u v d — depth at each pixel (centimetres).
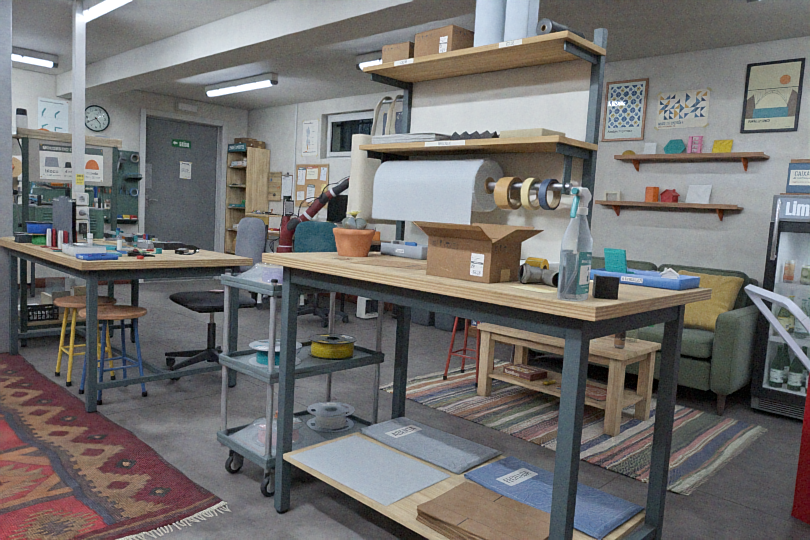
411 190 210.3
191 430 282.6
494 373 361.6
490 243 151.2
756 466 278.6
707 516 227.6
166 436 273.8
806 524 225.8
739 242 412.9
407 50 214.5
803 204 336.4
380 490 185.2
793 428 335.8
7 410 292.8
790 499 246.2
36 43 518.9
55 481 224.3
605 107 474.0
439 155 228.5
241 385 356.0
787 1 327.1
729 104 414.6
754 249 406.8
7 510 202.3
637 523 175.4
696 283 170.4
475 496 173.8
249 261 344.1
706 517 226.8
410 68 212.7
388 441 221.9
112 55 547.5
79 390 323.6
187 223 793.2
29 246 339.6
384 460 207.6
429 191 204.6
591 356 314.2
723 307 374.1
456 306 153.9
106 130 699.6
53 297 447.6
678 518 224.7
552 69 194.7
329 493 228.5
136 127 723.3
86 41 502.0
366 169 233.7
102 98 692.9
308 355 248.6
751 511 233.7
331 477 192.3
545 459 272.6
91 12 388.6
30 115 643.9
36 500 209.9
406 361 248.5
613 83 469.0
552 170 195.8
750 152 393.2
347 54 495.1
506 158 207.8
